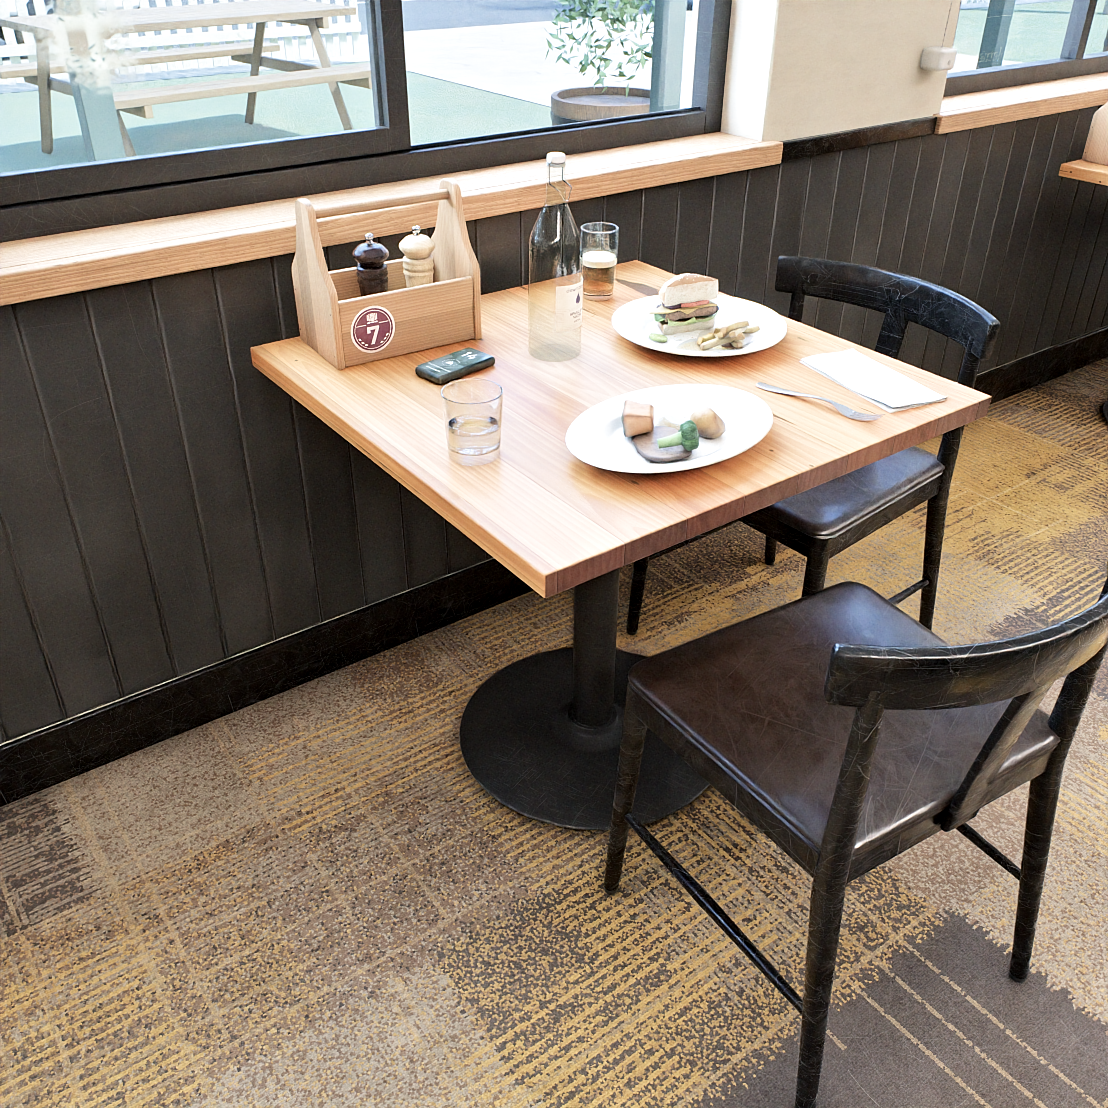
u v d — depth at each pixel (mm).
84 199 1601
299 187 1792
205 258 1590
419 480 1292
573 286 1550
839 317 2632
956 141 2600
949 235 2759
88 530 1703
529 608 2328
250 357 1737
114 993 1516
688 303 1668
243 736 1974
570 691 2048
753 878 1699
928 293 1922
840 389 1527
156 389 1666
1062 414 3205
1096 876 1706
